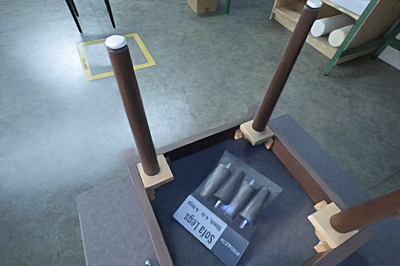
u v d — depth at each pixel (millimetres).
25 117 1419
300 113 1590
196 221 539
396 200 345
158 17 2367
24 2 2362
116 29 2161
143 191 512
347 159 1364
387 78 1912
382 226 572
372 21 1731
